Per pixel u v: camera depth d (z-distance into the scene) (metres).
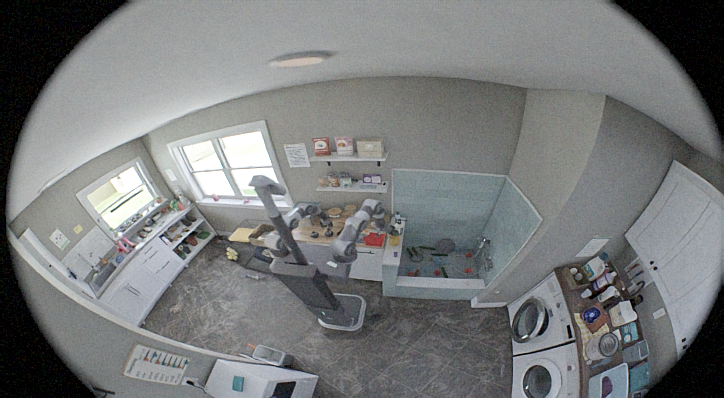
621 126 0.425
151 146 1.893
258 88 1.018
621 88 0.211
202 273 2.374
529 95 0.979
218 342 1.469
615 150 0.517
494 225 1.766
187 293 2.021
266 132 1.602
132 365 0.218
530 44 0.203
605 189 0.673
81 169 0.939
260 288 2.220
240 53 0.274
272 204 0.716
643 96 0.160
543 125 0.926
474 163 1.540
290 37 0.247
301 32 0.229
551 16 0.070
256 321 1.796
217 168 2.192
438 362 1.356
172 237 2.421
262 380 0.612
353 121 1.459
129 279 1.409
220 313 1.829
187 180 2.259
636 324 0.457
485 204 1.803
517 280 1.386
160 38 0.079
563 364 0.610
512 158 1.425
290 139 1.650
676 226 0.340
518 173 1.348
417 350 1.505
